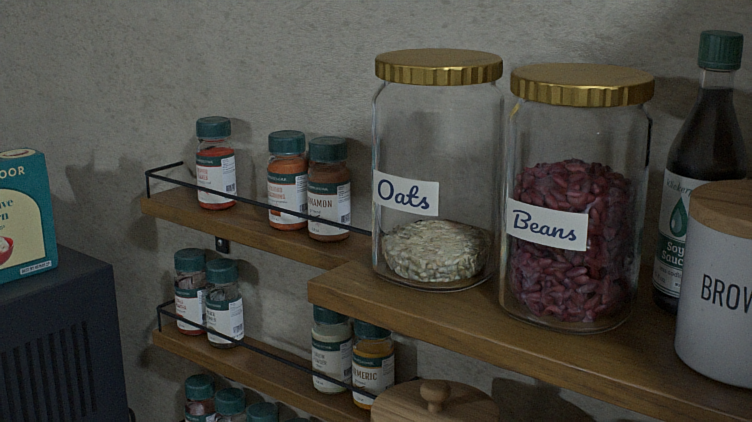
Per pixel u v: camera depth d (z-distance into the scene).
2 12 1.296
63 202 1.310
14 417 1.057
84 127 1.229
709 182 0.612
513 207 0.626
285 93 0.972
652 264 0.752
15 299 1.032
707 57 0.604
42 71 1.263
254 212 1.015
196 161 1.012
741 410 0.527
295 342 1.059
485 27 0.798
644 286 0.708
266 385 1.004
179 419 1.255
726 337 0.546
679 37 0.691
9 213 1.059
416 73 0.647
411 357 0.949
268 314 1.078
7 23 1.294
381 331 0.911
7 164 1.045
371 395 0.907
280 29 0.954
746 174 0.684
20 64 1.297
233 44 1.004
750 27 0.656
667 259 0.646
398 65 0.655
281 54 0.962
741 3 0.655
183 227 1.141
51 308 1.073
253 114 1.011
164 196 1.073
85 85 1.204
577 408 0.833
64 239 1.333
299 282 1.030
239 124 1.029
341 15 0.897
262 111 1.001
